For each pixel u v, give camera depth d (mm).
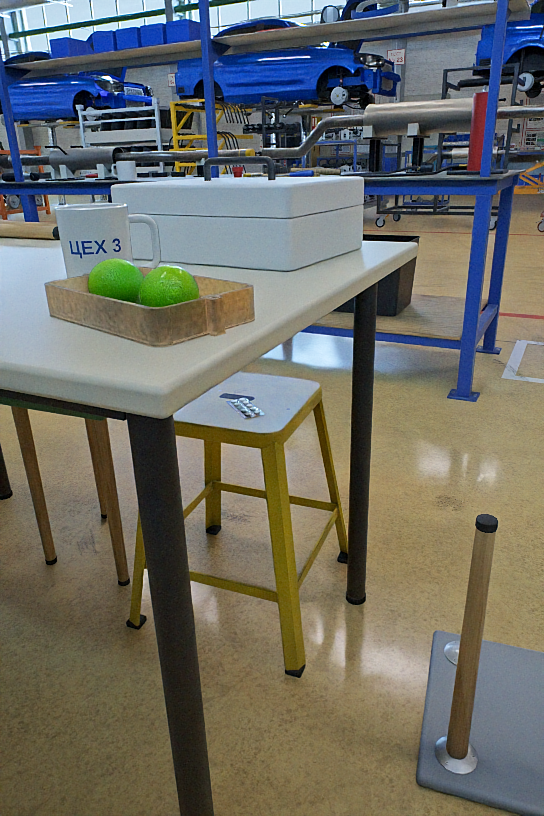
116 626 1220
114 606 1275
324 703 1035
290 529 1038
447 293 3984
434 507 1595
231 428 1005
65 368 447
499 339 2988
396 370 2606
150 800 887
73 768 937
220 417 1048
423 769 897
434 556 1402
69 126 13969
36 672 1116
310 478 1757
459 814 856
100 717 1022
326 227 847
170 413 416
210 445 1384
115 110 8512
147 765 938
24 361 466
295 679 1084
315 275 764
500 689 1026
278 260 788
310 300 634
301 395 1134
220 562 1404
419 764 907
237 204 791
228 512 1601
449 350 2846
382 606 1253
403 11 12769
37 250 1056
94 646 1172
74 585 1342
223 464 1852
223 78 10480
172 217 856
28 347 501
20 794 901
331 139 7740
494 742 934
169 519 532
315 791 893
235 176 2474
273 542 1031
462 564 1372
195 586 1328
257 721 1006
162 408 409
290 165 15066
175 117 8100
